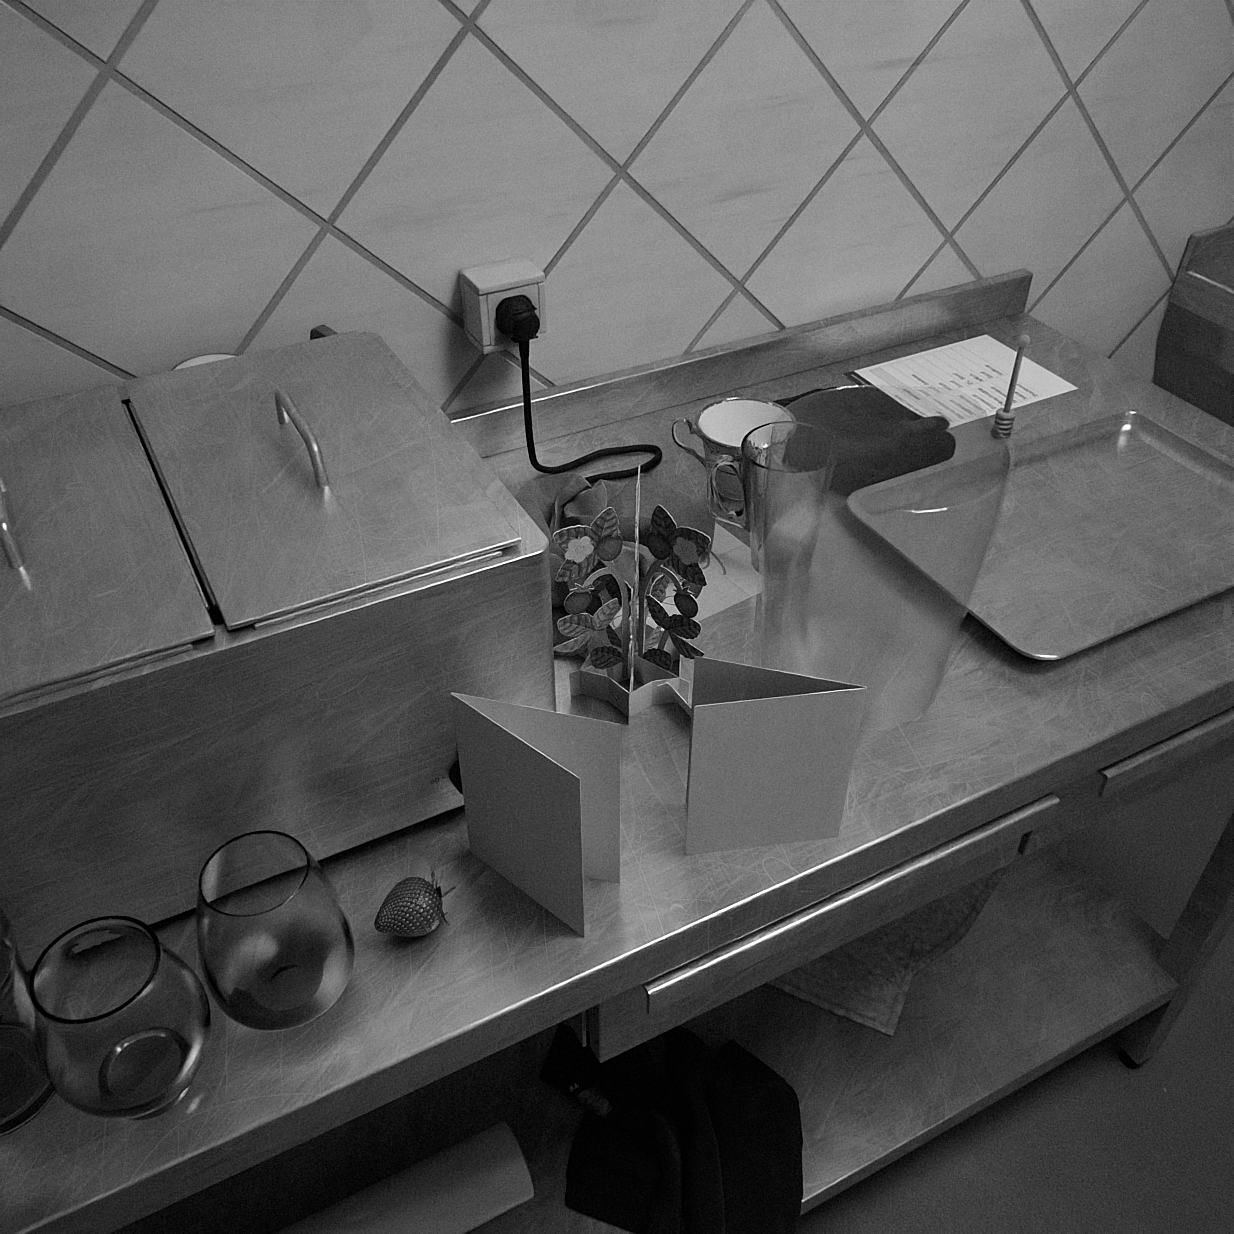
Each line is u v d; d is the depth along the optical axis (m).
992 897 1.567
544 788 0.679
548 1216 1.249
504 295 1.051
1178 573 1.025
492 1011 0.701
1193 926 1.412
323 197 0.975
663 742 0.873
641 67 1.041
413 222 1.024
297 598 0.658
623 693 0.883
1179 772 1.061
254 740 0.684
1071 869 1.602
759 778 0.753
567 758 0.709
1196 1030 1.657
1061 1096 1.582
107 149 0.878
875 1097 1.351
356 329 1.056
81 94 0.850
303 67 0.910
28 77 0.829
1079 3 1.230
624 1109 1.316
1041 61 1.250
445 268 1.063
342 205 0.986
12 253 0.888
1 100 0.829
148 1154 0.635
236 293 0.986
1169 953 1.463
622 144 1.075
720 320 1.246
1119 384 1.295
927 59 1.180
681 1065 1.341
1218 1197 1.479
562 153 1.052
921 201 1.283
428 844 0.799
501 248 1.078
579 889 0.712
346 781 0.739
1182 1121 1.555
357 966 0.725
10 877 0.658
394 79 0.947
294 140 0.938
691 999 0.868
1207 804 1.981
